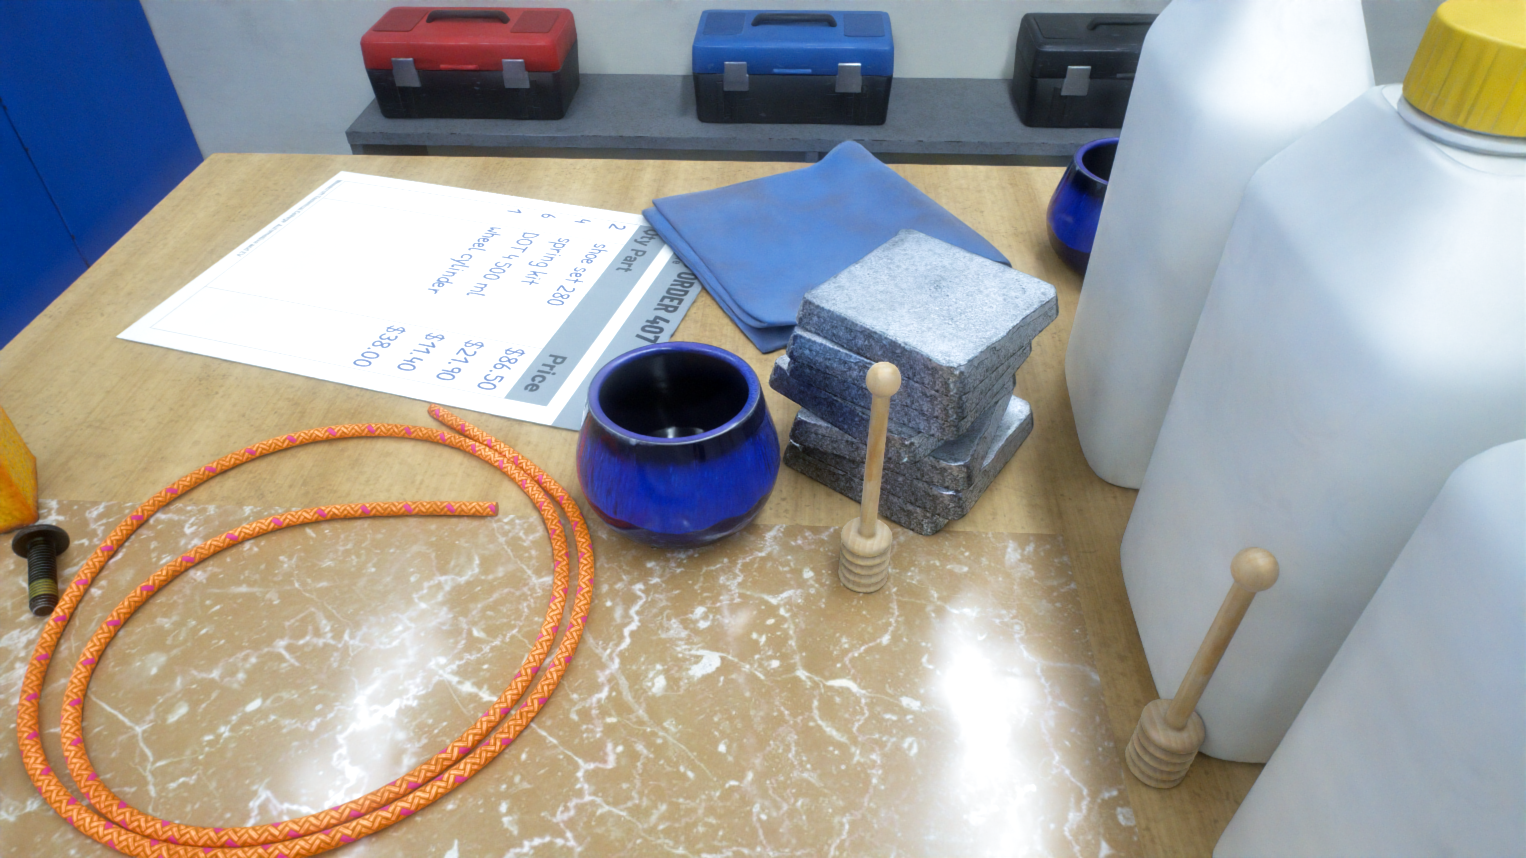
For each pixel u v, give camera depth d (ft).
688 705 1.183
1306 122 1.076
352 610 1.298
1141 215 1.272
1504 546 0.607
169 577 1.329
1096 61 5.547
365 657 1.241
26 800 1.098
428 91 5.886
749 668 1.223
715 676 1.215
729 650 1.244
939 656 1.234
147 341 1.768
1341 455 0.829
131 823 1.056
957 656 1.234
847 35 5.642
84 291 1.902
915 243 1.430
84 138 5.939
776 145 5.786
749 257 1.923
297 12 6.405
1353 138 0.858
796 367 1.382
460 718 1.173
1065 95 5.687
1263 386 0.930
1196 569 1.073
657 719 1.169
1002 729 1.155
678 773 1.116
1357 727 0.753
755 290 1.835
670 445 1.226
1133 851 1.043
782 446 1.544
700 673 1.218
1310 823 0.817
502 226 2.070
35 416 1.615
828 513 1.432
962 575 1.335
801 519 1.423
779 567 1.348
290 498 1.465
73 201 5.866
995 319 1.277
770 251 1.942
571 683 1.209
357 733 1.158
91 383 1.681
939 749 1.136
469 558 1.365
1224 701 1.055
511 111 5.948
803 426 1.397
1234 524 0.986
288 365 1.709
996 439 1.419
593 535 1.397
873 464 1.182
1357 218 0.822
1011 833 1.059
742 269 1.890
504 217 2.100
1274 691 1.018
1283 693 1.019
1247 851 0.928
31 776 1.101
